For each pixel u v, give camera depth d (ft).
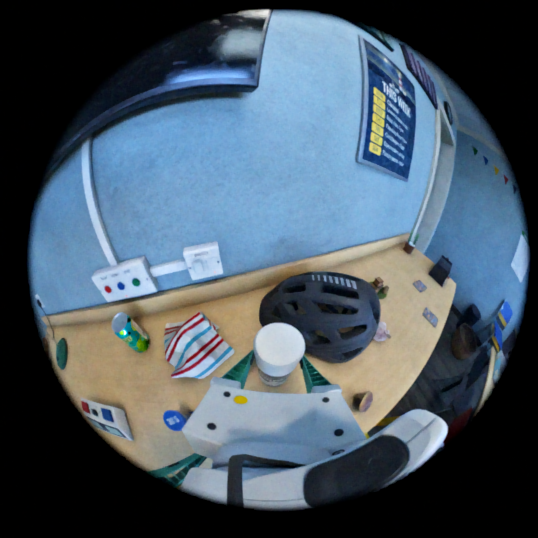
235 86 0.439
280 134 0.894
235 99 0.614
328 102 0.798
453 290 1.664
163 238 0.978
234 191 1.038
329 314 0.995
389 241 2.464
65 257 0.413
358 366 0.993
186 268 1.147
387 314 1.413
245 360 0.583
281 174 1.101
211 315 1.332
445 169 2.939
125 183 0.605
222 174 0.926
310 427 0.192
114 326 0.667
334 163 1.206
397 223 2.408
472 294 3.158
